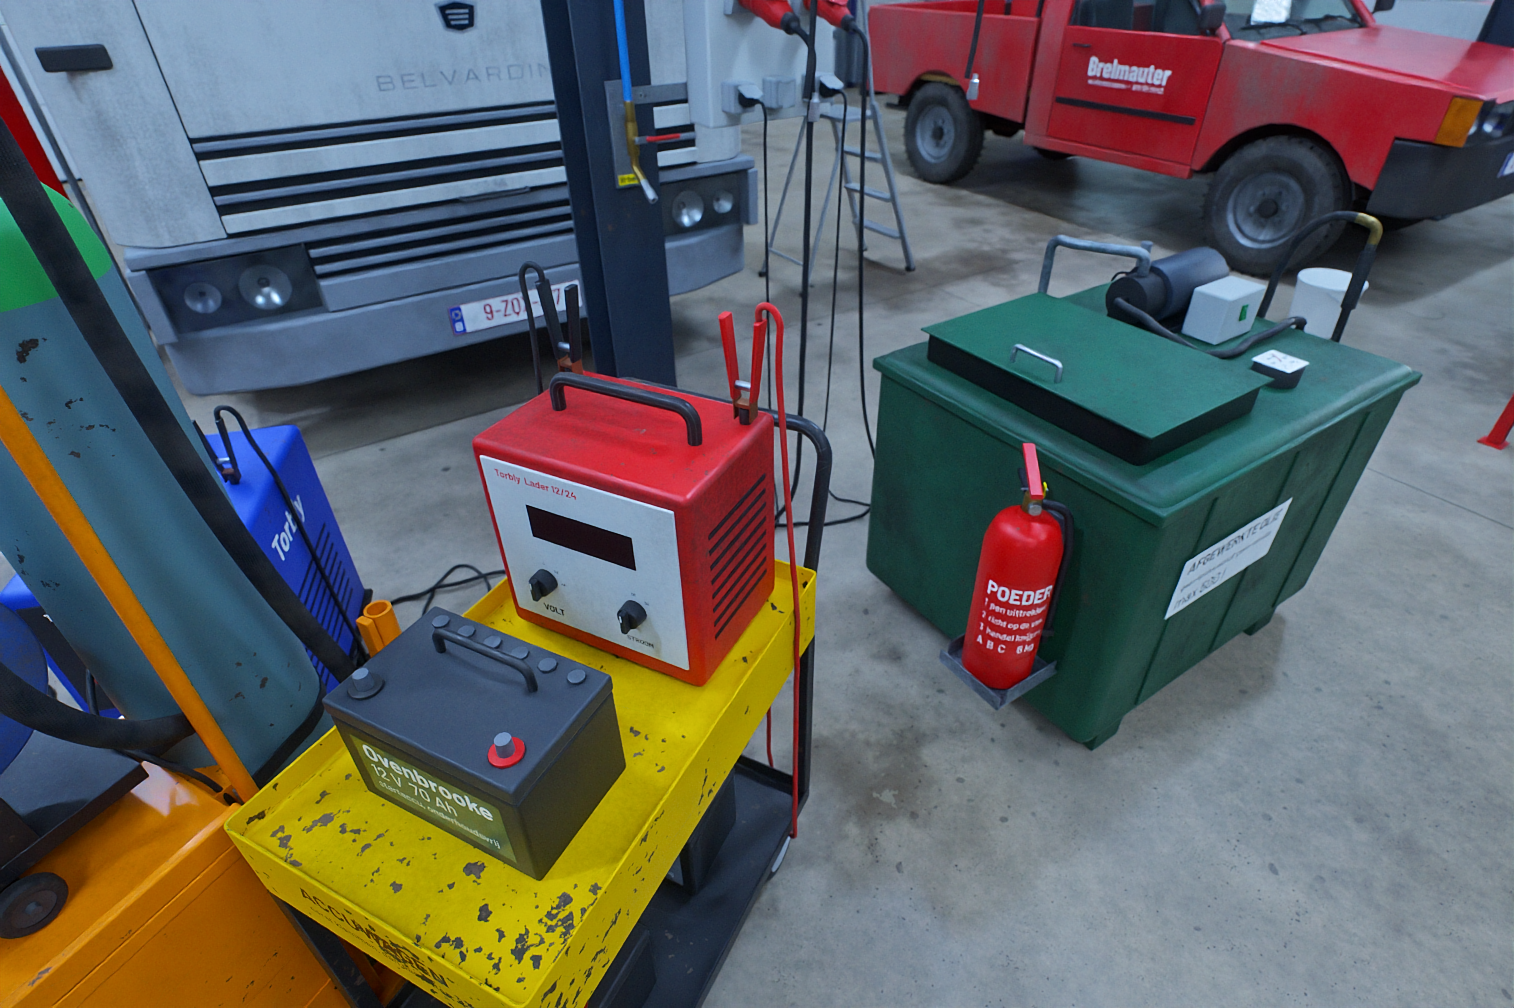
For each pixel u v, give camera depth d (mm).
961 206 5888
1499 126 3788
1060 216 5653
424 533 2692
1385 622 2300
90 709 1029
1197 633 1893
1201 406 1551
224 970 1032
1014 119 5557
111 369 800
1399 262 4798
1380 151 3894
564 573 1101
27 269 765
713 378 3621
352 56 2433
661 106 3046
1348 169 4028
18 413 735
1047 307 1972
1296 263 4401
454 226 2846
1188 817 1798
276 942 1099
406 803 956
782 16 1844
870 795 1853
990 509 1810
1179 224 5470
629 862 894
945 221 5582
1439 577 2457
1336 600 2377
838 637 2272
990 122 6169
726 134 3262
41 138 6512
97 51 2126
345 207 2609
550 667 929
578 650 1197
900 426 1984
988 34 5503
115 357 795
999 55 5486
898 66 6275
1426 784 1862
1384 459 3010
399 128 2587
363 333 2823
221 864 986
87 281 756
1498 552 2553
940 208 5850
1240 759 1923
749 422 1054
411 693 904
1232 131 4418
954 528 1940
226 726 1090
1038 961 1549
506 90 2714
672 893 1456
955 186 6361
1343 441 1808
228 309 2640
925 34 5952
